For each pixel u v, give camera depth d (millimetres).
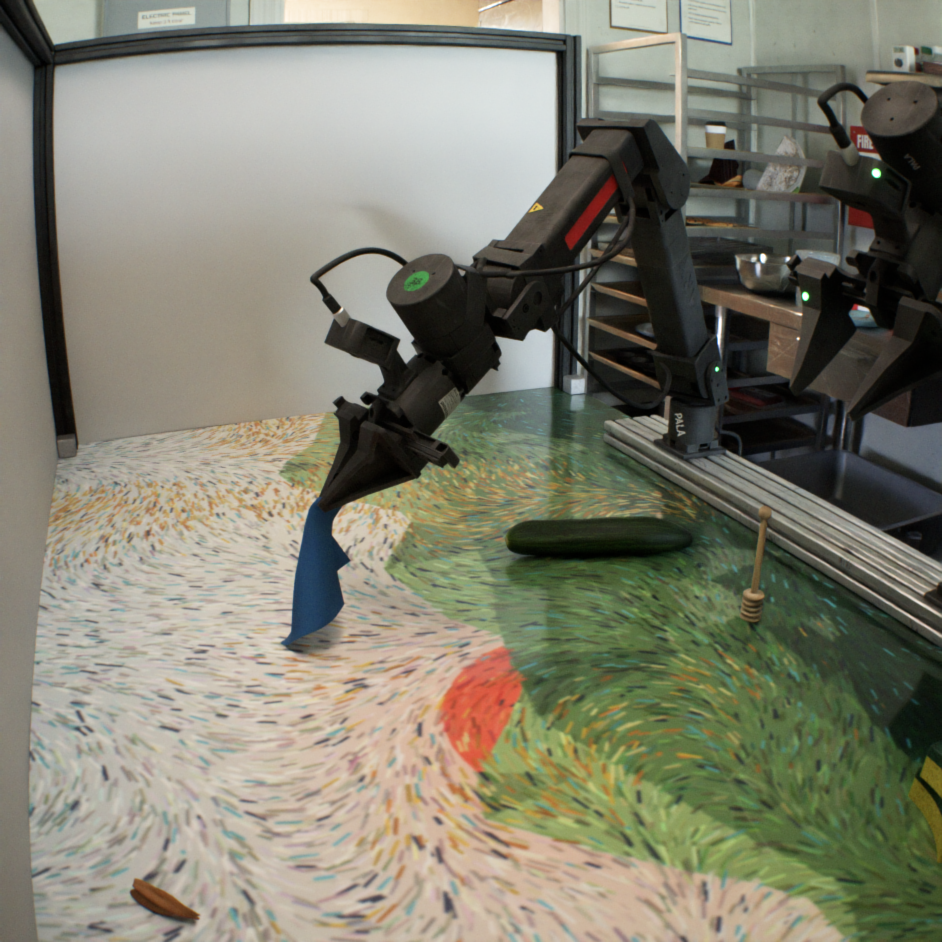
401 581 859
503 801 558
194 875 480
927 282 500
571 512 1018
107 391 1251
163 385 1283
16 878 412
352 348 682
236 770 582
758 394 2823
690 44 2732
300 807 549
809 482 2540
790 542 904
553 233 788
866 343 1764
